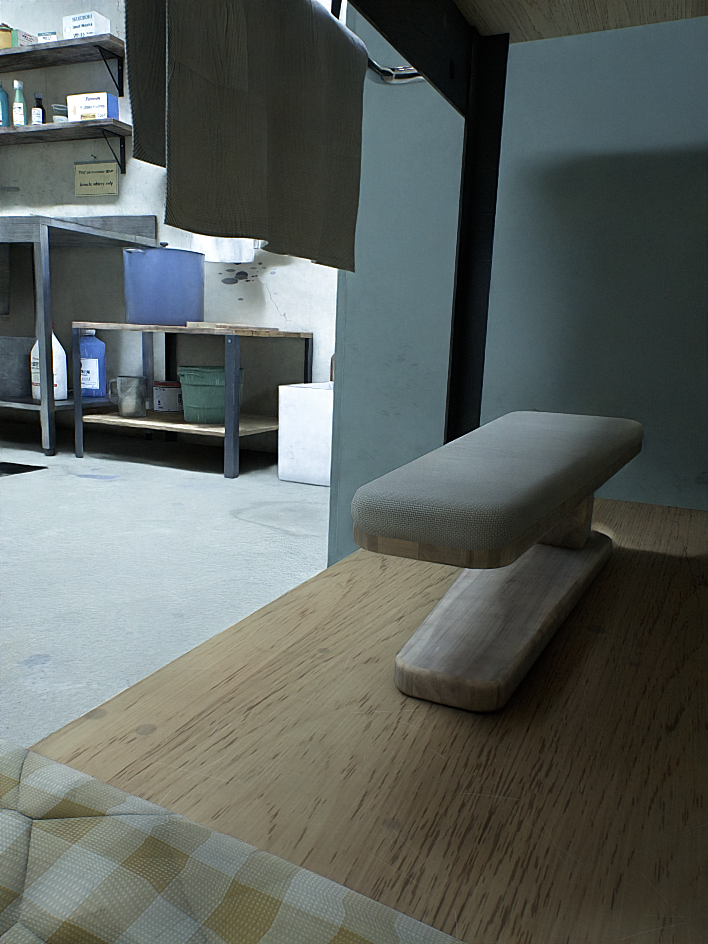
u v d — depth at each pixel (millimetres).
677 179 902
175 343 3182
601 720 352
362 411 1122
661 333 934
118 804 176
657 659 423
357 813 276
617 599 520
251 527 1885
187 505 2094
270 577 1507
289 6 610
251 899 154
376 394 1109
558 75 940
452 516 291
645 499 971
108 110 3023
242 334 2451
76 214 3316
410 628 452
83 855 162
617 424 605
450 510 292
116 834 167
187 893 154
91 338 3109
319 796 285
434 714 350
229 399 2453
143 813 174
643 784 303
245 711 346
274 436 3057
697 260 906
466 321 900
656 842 269
